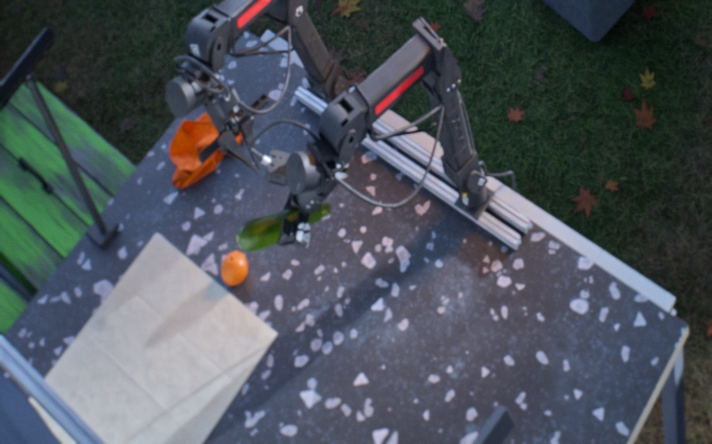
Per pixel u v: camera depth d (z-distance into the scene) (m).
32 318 2.801
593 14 4.090
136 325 2.739
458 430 2.462
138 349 2.703
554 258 2.646
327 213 2.479
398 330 2.614
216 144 2.456
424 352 2.574
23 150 3.851
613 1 4.138
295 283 2.728
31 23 4.736
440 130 2.561
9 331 2.792
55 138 2.696
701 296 3.576
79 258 2.873
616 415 2.420
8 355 1.611
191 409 2.595
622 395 2.442
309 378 2.587
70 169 2.758
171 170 2.974
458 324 2.597
